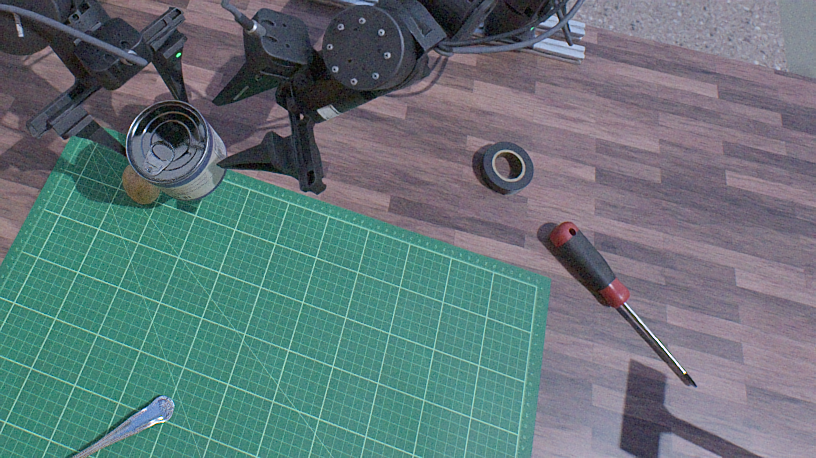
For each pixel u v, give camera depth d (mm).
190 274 763
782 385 735
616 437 701
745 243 817
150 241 781
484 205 826
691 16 1924
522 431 697
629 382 729
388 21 479
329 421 693
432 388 714
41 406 688
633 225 822
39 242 774
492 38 525
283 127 868
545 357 738
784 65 1851
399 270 777
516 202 830
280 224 799
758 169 869
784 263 806
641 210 832
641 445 698
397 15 505
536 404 711
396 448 684
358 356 727
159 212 799
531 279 779
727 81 937
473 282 774
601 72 935
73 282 753
